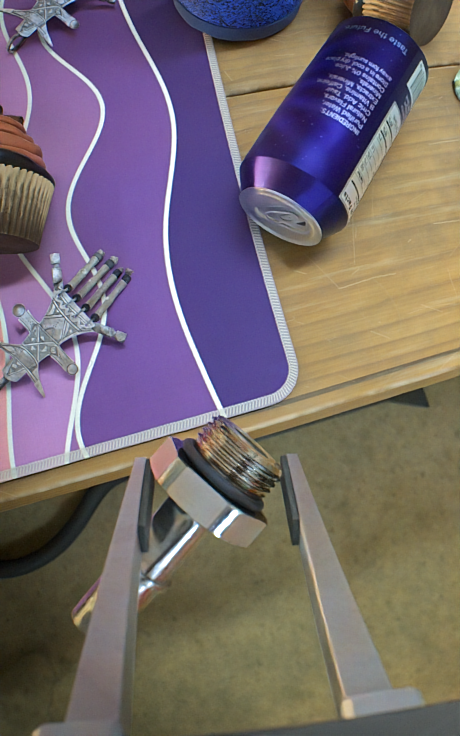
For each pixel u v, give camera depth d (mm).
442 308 347
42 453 262
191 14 335
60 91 313
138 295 297
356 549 1139
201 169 326
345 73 303
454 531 1203
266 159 283
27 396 267
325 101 296
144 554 163
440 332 343
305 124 289
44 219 270
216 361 300
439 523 1200
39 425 265
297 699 1025
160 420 284
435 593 1157
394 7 340
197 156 327
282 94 357
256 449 187
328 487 1158
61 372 275
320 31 378
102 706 100
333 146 291
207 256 314
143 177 315
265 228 320
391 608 1125
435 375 337
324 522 1137
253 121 346
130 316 293
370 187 356
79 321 273
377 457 1203
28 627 922
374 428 1217
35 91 308
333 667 125
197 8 329
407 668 1099
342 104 297
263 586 1070
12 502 261
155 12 344
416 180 366
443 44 403
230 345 304
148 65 333
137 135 320
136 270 300
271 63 361
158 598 1008
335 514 1147
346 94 300
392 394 351
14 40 312
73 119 311
